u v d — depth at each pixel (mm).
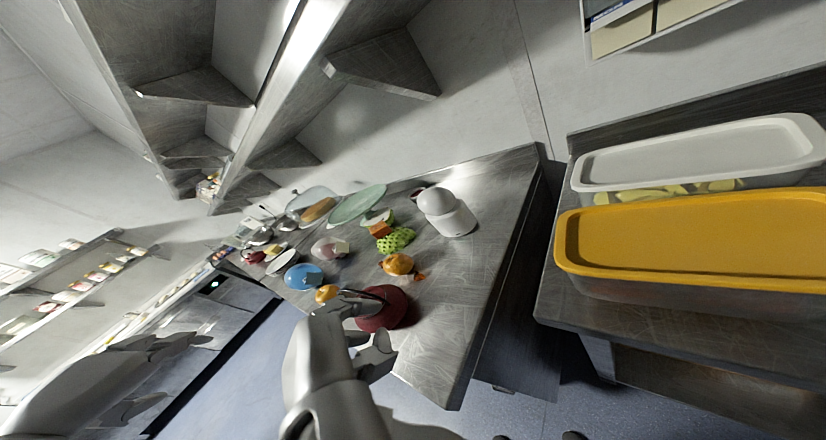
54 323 1848
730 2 224
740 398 494
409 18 389
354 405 122
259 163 803
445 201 393
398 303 366
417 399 1003
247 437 1337
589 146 459
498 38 385
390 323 349
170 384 1860
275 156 841
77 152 1933
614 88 384
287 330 2021
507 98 463
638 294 227
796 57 288
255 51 601
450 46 422
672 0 233
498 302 354
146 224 2211
